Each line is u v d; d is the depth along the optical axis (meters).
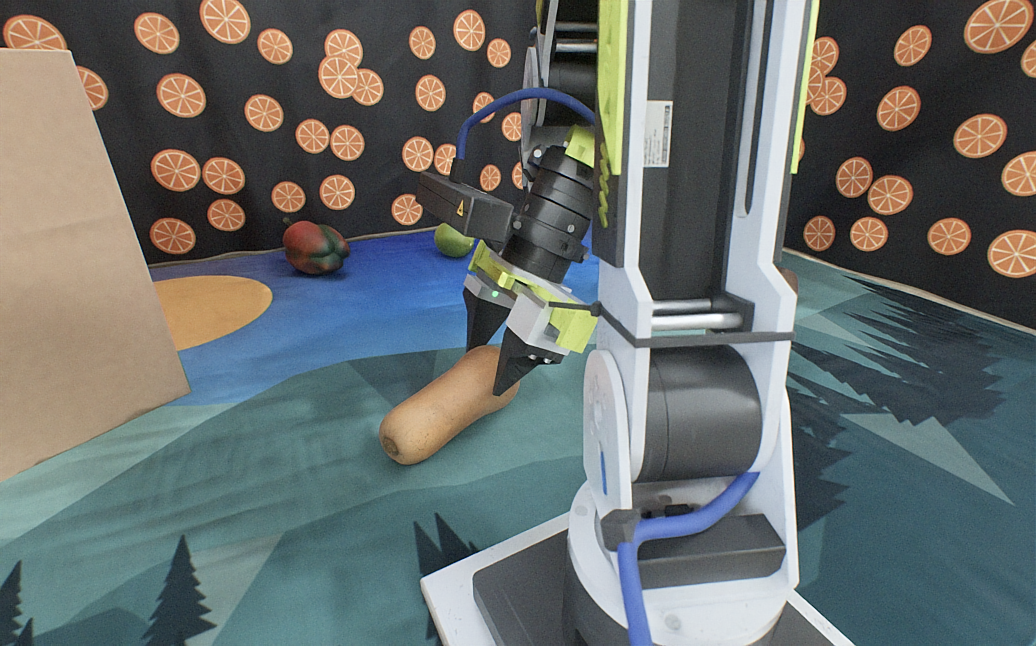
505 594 0.266
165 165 0.702
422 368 0.509
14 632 0.270
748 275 0.196
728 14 0.194
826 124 0.762
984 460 0.401
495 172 0.963
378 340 0.560
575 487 0.369
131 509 0.345
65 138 0.348
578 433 0.423
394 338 0.564
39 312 0.357
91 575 0.300
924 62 0.633
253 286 0.688
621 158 0.173
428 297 0.665
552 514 0.346
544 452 0.402
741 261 0.201
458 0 0.800
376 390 0.474
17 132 0.327
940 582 0.304
